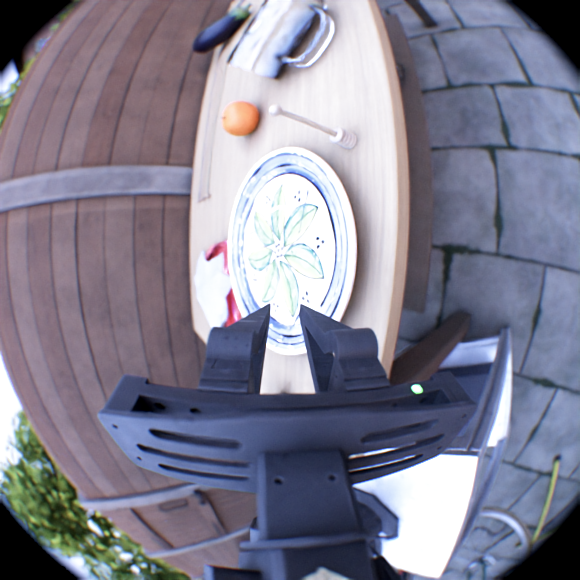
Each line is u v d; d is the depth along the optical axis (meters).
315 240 0.292
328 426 0.061
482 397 0.327
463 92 0.605
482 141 0.629
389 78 0.184
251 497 1.283
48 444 0.460
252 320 0.134
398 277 0.234
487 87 0.497
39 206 0.434
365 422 0.062
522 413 0.556
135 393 0.072
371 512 0.311
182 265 0.830
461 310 0.837
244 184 0.392
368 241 0.246
